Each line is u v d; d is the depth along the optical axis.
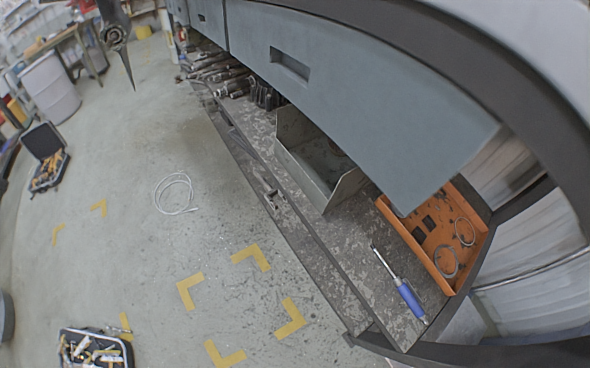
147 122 1.272
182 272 0.739
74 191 0.907
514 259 0.460
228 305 0.682
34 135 0.800
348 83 0.195
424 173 0.161
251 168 0.934
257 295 0.712
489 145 0.483
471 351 0.162
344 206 0.502
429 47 0.102
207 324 0.631
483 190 0.556
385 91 0.161
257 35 0.298
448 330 0.532
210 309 0.666
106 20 0.399
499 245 0.527
